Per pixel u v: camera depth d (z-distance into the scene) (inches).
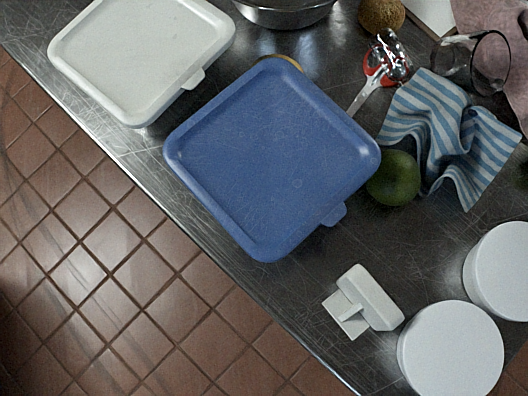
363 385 21.39
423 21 26.35
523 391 53.55
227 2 27.14
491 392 53.69
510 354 21.54
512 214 23.38
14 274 58.80
